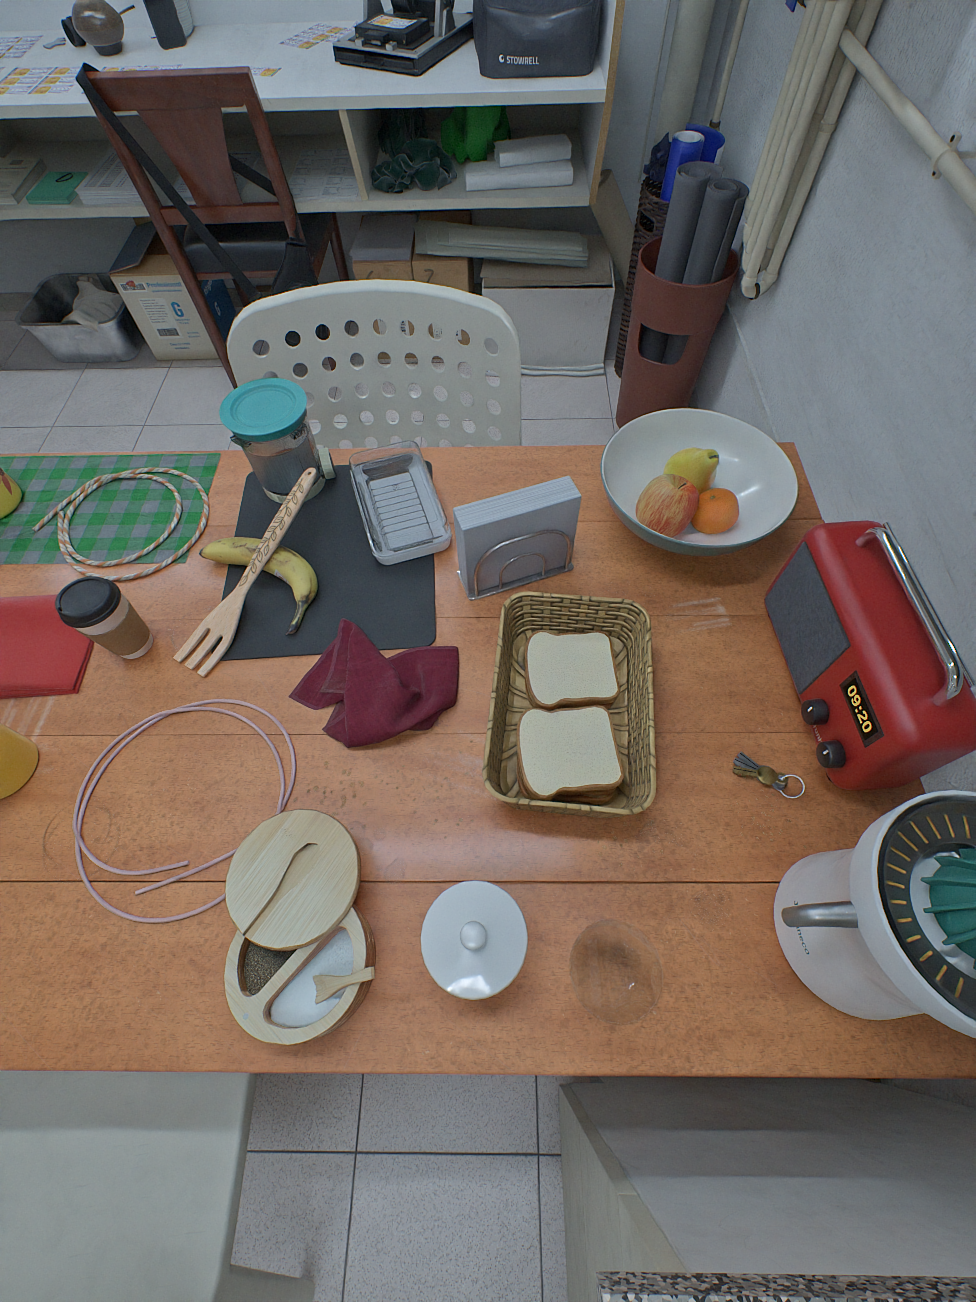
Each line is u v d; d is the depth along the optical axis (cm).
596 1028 52.2
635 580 76.7
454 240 187.9
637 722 62.7
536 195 168.6
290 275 172.6
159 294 203.4
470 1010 53.1
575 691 65.4
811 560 60.7
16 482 88.2
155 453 90.9
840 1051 51.0
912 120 86.4
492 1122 107.4
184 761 65.6
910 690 51.0
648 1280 34.1
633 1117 75.8
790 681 68.9
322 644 72.5
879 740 52.3
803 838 60.0
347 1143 106.4
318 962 53.0
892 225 99.0
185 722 68.0
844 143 112.6
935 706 50.2
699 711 67.3
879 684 52.3
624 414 192.8
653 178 165.9
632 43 174.4
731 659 70.5
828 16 104.0
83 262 228.3
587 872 58.8
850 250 110.9
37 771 65.4
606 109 144.8
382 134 178.6
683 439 82.7
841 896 45.0
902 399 96.8
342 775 64.4
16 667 71.5
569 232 205.0
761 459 78.7
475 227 193.9
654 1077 108.4
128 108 140.6
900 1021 52.0
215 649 72.5
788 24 133.9
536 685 65.9
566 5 136.1
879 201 102.4
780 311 138.7
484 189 169.9
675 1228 41.4
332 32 165.6
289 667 71.3
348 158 182.3
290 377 99.1
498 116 169.7
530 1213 101.1
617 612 68.1
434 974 48.6
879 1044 51.2
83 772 65.2
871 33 104.2
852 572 57.5
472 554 69.1
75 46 163.6
